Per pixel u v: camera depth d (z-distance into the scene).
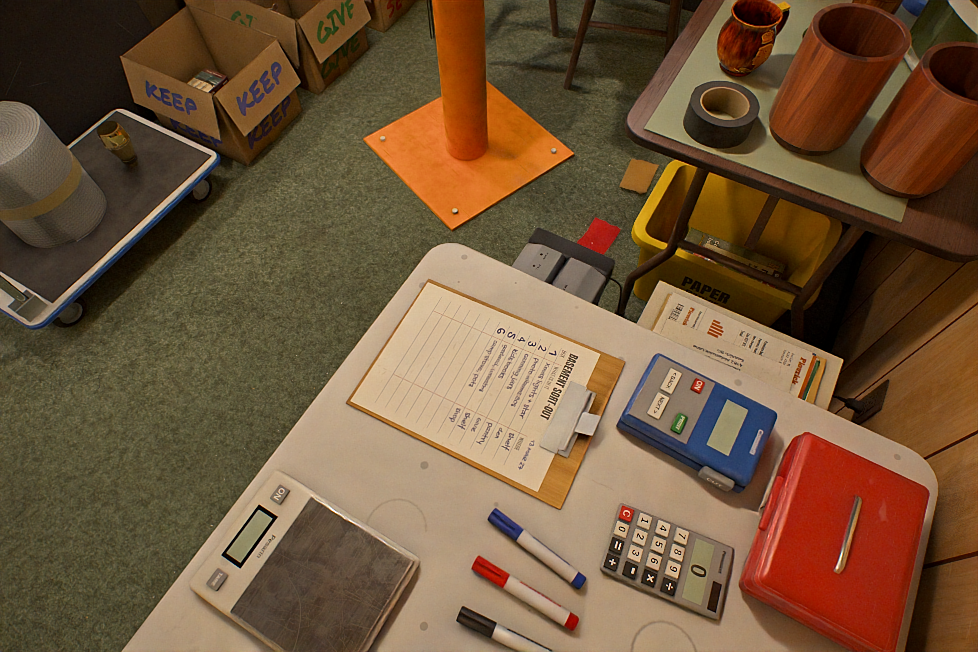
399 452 0.791
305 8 2.375
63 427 1.607
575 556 0.724
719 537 0.731
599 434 0.798
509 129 2.111
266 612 0.676
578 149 2.074
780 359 1.107
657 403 0.769
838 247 1.156
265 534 0.724
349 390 0.837
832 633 0.635
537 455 0.782
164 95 1.915
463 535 0.738
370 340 0.875
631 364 0.848
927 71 0.849
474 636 0.683
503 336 0.870
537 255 1.347
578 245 1.369
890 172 0.950
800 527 0.665
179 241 1.910
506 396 0.824
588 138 2.099
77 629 1.366
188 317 1.770
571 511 0.750
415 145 2.081
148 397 1.646
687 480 0.766
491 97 2.194
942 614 0.674
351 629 0.666
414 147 2.076
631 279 1.557
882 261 1.549
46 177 1.592
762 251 1.709
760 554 0.662
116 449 1.574
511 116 2.143
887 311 1.331
